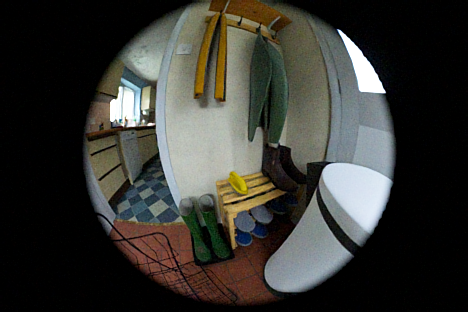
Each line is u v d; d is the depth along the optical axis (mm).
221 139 528
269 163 565
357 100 198
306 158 564
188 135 452
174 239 443
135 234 307
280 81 392
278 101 423
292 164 575
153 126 1842
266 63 351
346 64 162
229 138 544
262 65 371
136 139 1135
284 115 438
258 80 405
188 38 267
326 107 380
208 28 222
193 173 510
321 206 128
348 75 187
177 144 439
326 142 421
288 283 88
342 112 299
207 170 539
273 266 212
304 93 491
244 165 631
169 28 391
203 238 477
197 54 335
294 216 628
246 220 427
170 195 933
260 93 412
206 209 555
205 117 463
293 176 524
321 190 149
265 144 656
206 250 393
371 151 172
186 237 494
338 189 107
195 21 211
